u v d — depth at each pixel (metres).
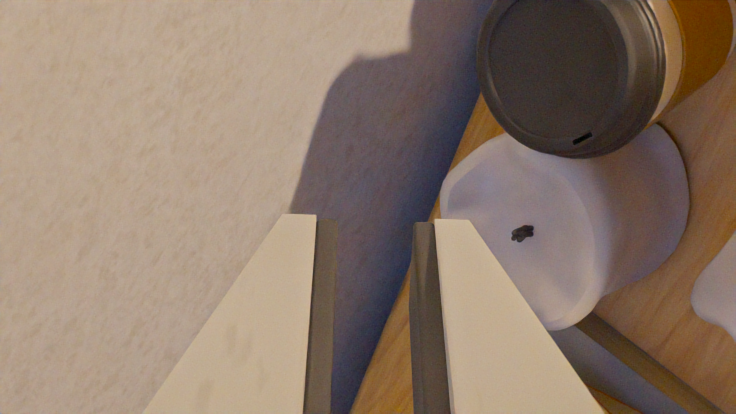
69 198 0.457
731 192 0.565
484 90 0.492
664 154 0.563
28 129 0.423
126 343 0.534
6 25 0.392
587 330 0.600
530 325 0.119
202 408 0.106
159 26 0.446
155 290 0.530
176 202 0.508
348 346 0.702
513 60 0.485
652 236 0.558
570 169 0.524
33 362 0.492
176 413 0.105
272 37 0.500
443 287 0.125
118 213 0.484
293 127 0.545
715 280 0.514
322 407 0.110
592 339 0.595
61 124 0.434
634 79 0.460
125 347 0.535
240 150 0.524
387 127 0.607
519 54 0.484
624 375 0.591
